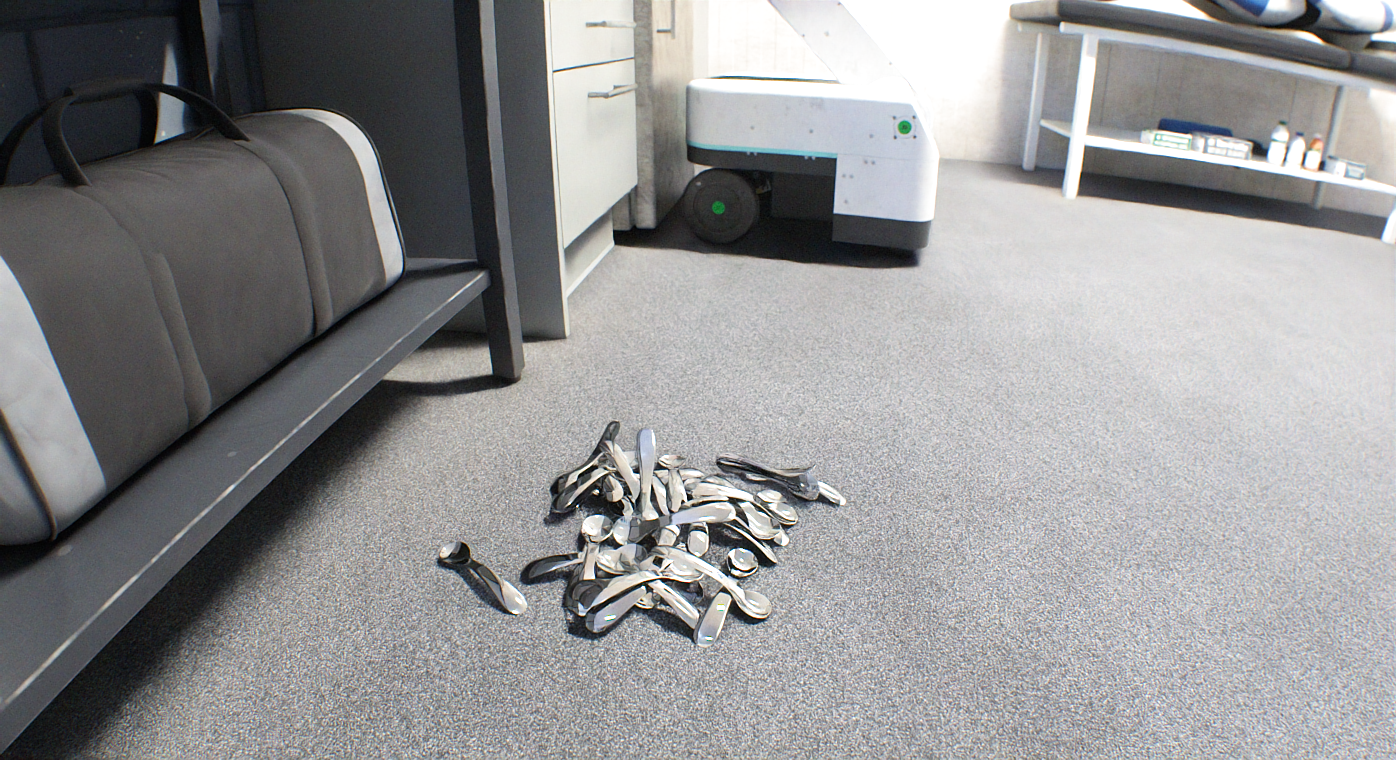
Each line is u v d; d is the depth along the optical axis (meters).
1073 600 0.599
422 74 0.984
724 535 0.710
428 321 0.771
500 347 0.977
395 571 0.646
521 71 0.961
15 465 0.340
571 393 0.982
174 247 0.476
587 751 0.476
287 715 0.478
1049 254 1.600
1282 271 1.562
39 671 0.292
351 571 0.641
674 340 1.142
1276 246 1.799
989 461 0.819
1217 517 0.688
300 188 0.633
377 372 0.673
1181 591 0.591
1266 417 0.884
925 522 0.720
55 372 0.369
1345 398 0.926
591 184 1.213
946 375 1.027
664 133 1.597
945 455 0.834
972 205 2.033
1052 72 2.565
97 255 0.406
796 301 1.296
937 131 2.774
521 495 0.768
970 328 1.186
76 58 0.669
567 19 1.006
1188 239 1.802
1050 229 1.815
